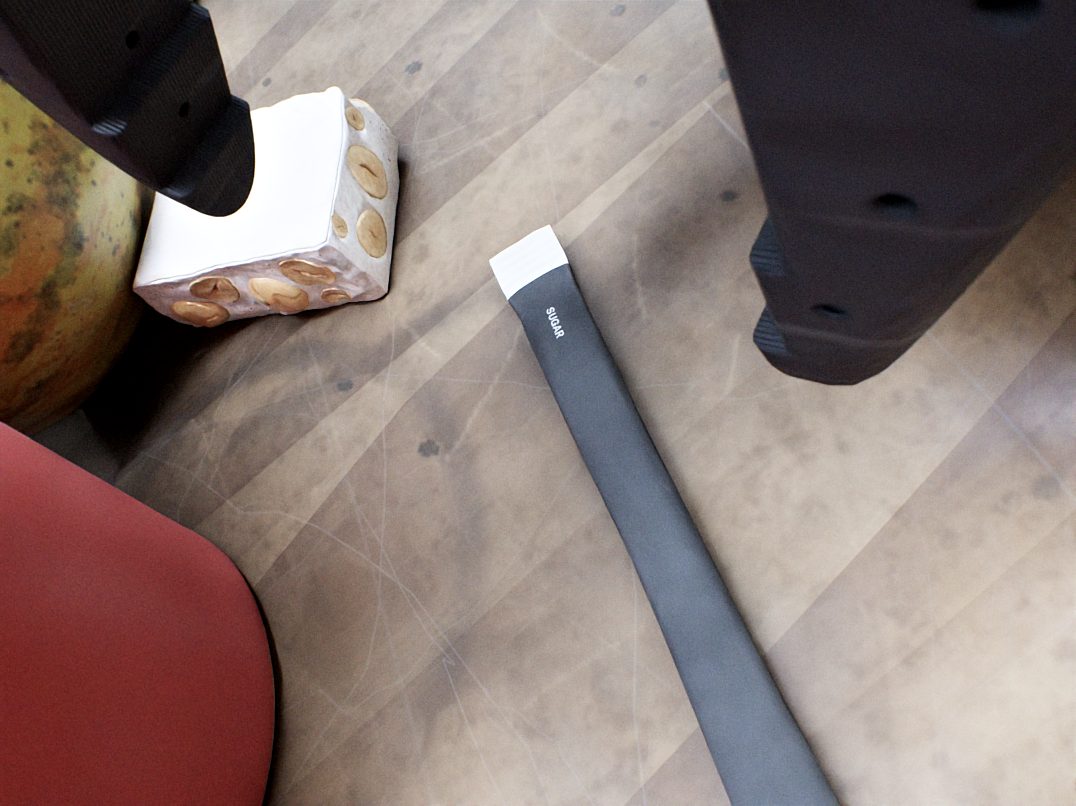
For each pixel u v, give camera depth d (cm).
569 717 11.2
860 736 9.6
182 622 11.6
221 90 7.5
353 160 14.7
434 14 17.5
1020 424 9.9
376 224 15.1
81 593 10.0
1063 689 8.8
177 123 7.1
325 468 14.7
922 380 10.6
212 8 21.9
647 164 13.7
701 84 13.8
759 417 11.4
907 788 9.2
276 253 14.1
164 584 11.7
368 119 15.2
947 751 9.1
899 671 9.6
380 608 13.1
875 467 10.5
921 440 10.4
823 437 10.9
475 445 13.4
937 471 10.2
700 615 10.2
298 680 13.4
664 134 13.8
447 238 15.2
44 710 8.9
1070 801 8.5
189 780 10.9
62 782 9.0
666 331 12.5
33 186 13.2
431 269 15.1
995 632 9.3
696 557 10.6
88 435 18.0
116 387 18.2
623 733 10.8
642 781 10.5
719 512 11.2
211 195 7.8
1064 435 9.7
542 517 12.4
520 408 13.2
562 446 12.6
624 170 13.9
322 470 14.7
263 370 16.2
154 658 10.8
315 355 15.7
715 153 13.2
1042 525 9.5
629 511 11.1
